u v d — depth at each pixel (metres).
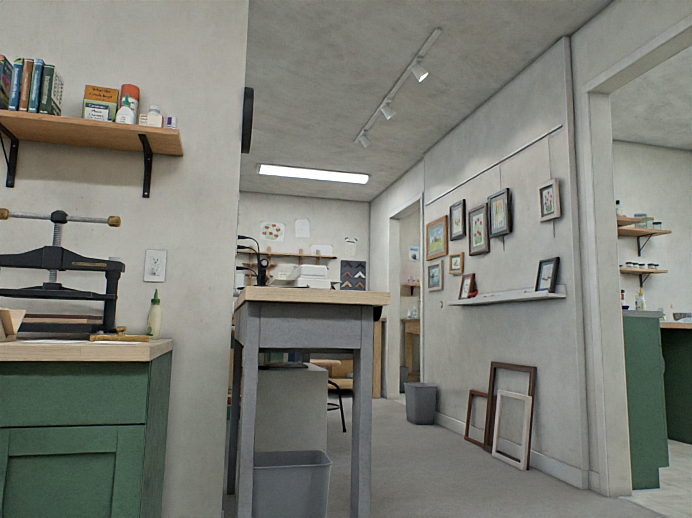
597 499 2.326
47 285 1.506
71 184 1.759
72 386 1.168
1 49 1.761
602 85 2.577
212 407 1.777
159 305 1.701
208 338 1.805
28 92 1.581
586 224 2.610
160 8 1.922
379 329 5.655
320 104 3.741
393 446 3.291
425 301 4.520
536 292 2.730
